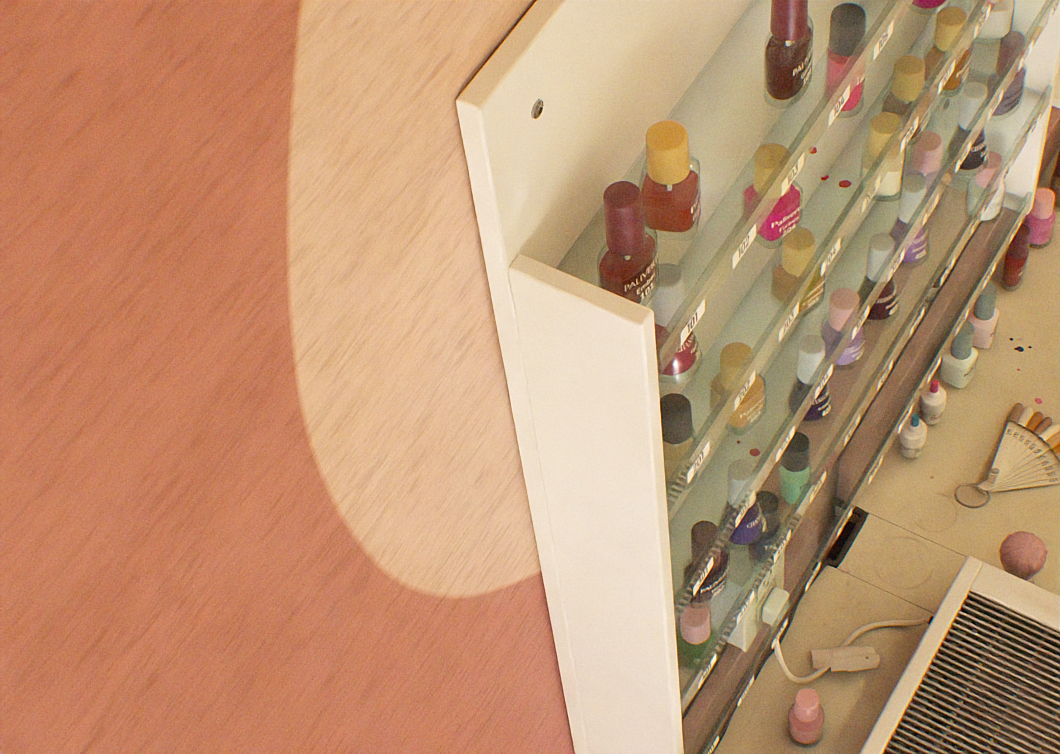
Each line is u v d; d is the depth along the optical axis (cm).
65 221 64.7
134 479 75.0
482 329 98.8
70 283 66.3
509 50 86.9
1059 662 168.7
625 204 91.4
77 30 61.4
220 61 69.0
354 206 81.8
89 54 62.4
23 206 62.5
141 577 78.4
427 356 94.2
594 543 113.3
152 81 65.9
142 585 78.8
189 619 83.4
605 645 124.4
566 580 119.8
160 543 78.7
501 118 87.3
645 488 104.2
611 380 97.1
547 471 109.3
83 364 68.9
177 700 85.4
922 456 188.8
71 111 62.7
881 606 179.7
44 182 62.9
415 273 89.5
